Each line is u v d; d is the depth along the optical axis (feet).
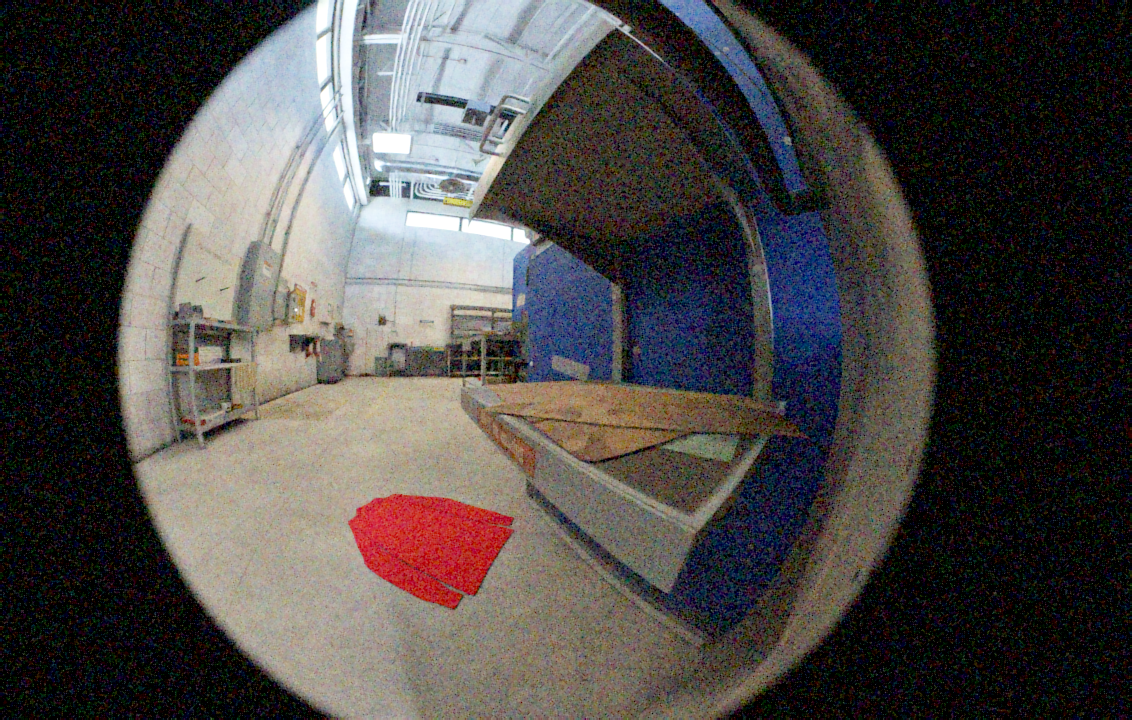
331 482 2.832
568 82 0.451
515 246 24.480
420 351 19.051
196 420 1.587
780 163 0.530
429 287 20.750
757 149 0.206
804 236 0.560
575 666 0.716
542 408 0.858
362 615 0.899
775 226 0.704
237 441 2.706
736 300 1.002
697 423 0.581
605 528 0.332
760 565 0.597
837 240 0.223
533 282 3.248
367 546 1.774
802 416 0.639
